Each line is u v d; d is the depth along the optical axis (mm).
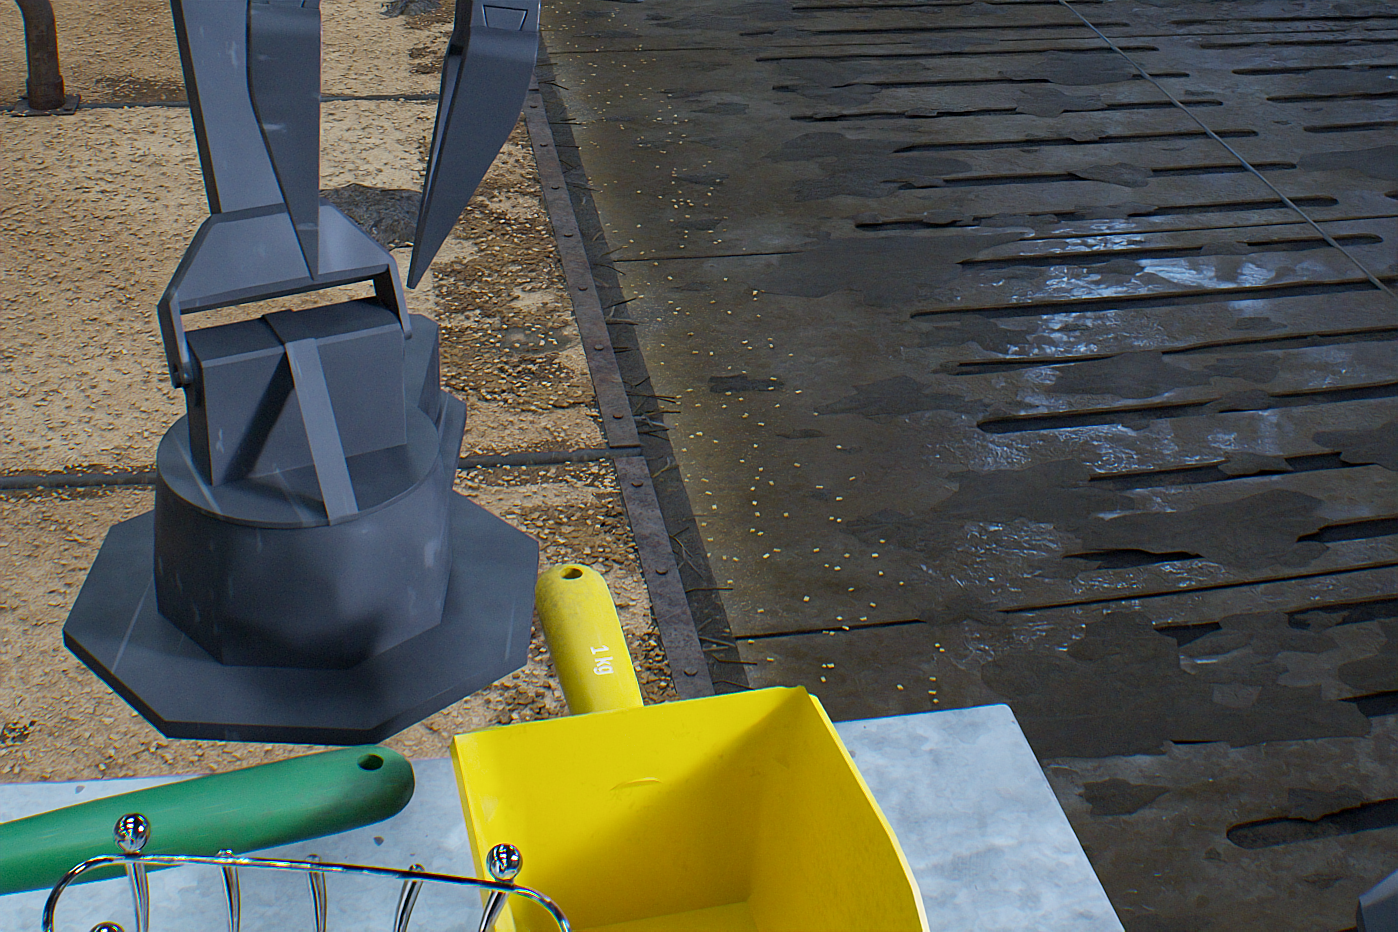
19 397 2179
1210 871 1840
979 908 699
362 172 2875
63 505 1975
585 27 4270
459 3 571
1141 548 2400
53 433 2108
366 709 778
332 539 787
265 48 519
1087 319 3016
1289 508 2493
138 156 2883
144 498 1998
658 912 683
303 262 820
